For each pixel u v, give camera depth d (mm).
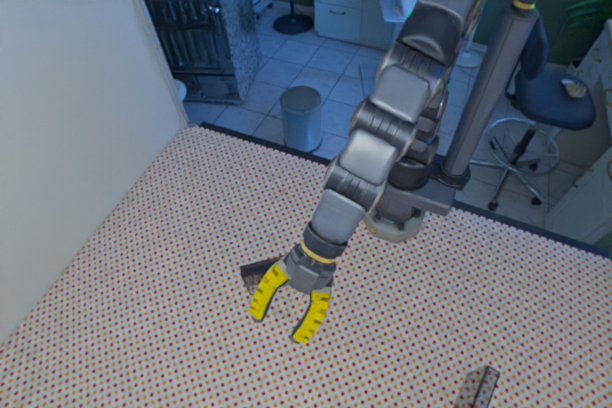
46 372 704
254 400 673
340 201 315
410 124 297
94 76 768
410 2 2062
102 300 801
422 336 738
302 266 312
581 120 1441
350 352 725
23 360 719
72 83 722
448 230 890
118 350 732
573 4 2399
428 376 689
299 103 2029
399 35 311
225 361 720
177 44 2195
